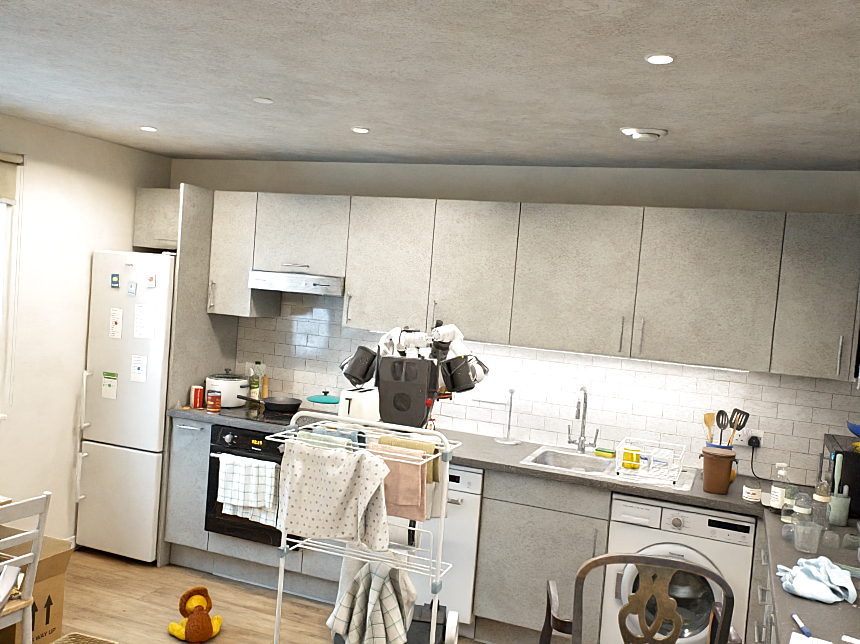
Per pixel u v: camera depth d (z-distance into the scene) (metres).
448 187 4.419
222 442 4.268
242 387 4.558
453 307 4.071
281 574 2.761
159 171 5.025
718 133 3.078
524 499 3.696
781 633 2.036
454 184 4.406
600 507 3.566
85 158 4.469
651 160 3.787
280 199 4.440
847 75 2.214
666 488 3.474
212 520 4.302
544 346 3.898
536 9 1.869
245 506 4.130
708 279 3.610
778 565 2.485
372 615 2.688
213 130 3.917
